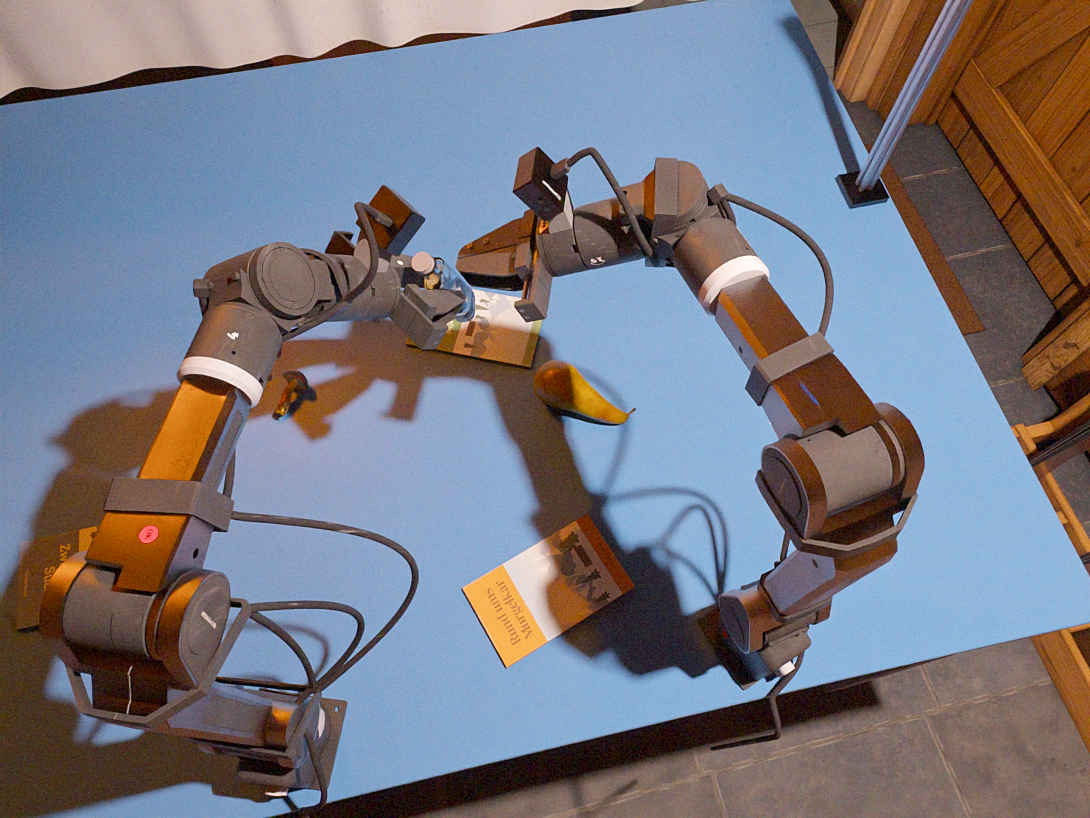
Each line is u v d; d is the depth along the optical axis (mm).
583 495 964
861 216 1151
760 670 825
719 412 1013
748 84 1269
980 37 2140
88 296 1093
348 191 1175
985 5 2060
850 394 533
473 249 740
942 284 2157
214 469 531
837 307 1083
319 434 1001
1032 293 2152
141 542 488
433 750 839
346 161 1200
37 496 966
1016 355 2068
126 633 478
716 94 1259
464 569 924
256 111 1246
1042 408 2001
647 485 970
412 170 1192
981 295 2150
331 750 836
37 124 1233
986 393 1024
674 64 1289
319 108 1248
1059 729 1673
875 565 563
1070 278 2047
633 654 882
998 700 1697
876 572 922
